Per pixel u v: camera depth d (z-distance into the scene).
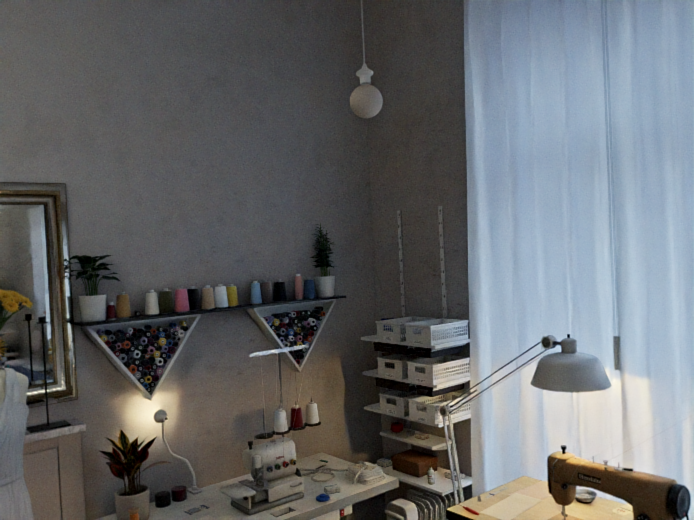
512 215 3.003
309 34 3.595
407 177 3.623
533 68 2.885
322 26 3.653
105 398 2.863
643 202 2.532
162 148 3.046
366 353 3.826
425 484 3.285
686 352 2.438
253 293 3.257
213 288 3.203
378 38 3.746
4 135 2.623
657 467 2.552
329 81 3.679
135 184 2.962
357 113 2.532
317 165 3.617
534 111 2.890
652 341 2.547
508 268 3.120
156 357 2.940
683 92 2.411
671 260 2.553
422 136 3.520
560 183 2.896
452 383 3.225
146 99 3.000
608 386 2.445
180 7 3.113
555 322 2.905
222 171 3.243
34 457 2.539
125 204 2.931
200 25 3.178
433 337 3.158
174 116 3.086
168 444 3.044
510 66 2.989
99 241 2.856
